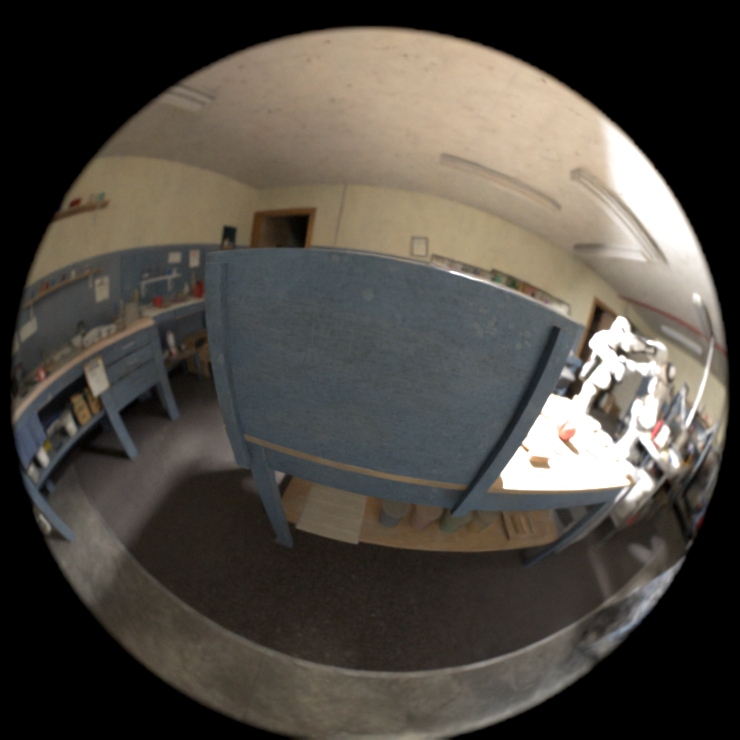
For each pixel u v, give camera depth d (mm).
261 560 787
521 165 792
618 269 1272
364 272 267
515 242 2153
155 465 1000
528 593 655
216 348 333
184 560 604
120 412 1177
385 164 1472
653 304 1094
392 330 300
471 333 283
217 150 840
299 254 263
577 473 470
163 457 1084
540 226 1697
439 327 287
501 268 2381
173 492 910
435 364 313
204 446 1309
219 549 752
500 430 350
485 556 939
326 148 1198
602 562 616
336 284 279
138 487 796
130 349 870
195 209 1377
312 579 770
